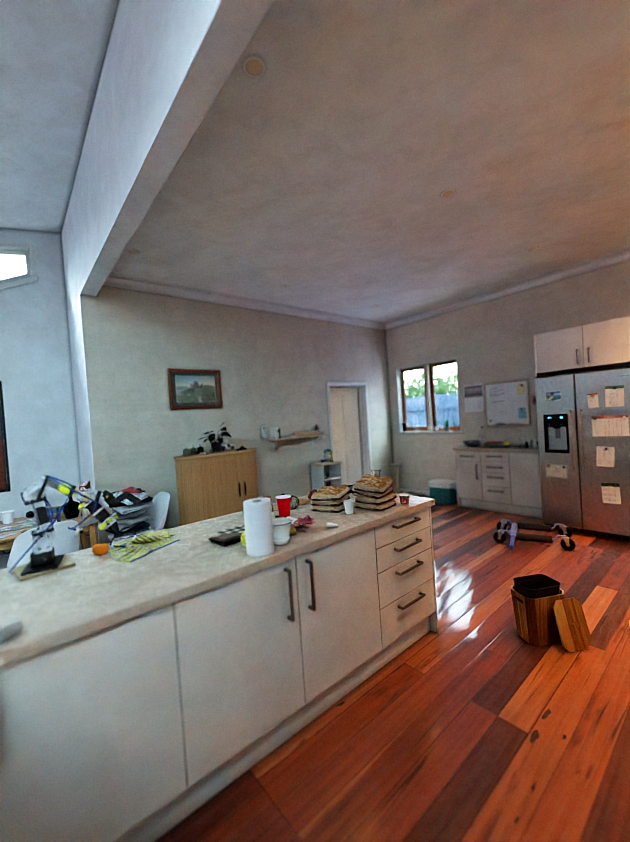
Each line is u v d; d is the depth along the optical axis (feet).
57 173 10.989
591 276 14.289
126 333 12.883
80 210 10.968
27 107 8.568
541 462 13.894
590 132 7.307
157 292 13.565
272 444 16.688
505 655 7.093
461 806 4.460
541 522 14.795
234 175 7.862
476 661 6.980
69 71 7.906
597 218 10.818
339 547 6.136
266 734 5.314
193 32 4.506
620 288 13.646
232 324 15.564
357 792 4.709
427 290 16.288
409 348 20.894
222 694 4.725
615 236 12.112
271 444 16.653
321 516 7.092
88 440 12.532
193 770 4.456
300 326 17.947
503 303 16.845
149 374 13.338
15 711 3.409
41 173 10.850
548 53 5.590
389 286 15.438
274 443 16.760
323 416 18.743
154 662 4.205
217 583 4.657
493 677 6.540
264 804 4.639
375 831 4.256
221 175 7.834
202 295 14.606
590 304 14.369
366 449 21.025
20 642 3.437
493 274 14.857
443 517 16.385
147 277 12.845
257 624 5.086
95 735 3.812
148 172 6.520
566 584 9.671
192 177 7.835
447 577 10.535
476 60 5.624
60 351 14.261
